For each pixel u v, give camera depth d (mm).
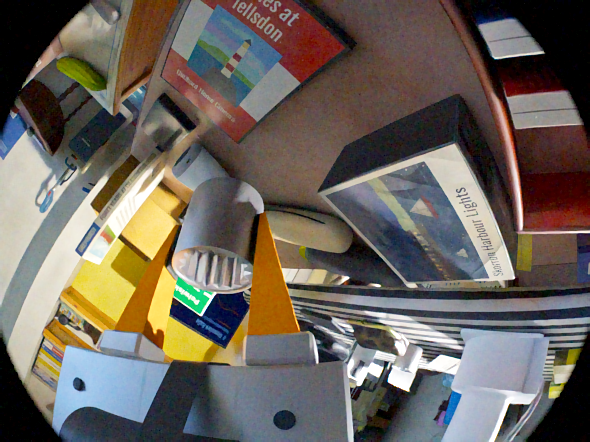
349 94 205
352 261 371
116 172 504
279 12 151
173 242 149
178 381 72
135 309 117
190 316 1575
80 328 1361
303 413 65
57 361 1164
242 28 174
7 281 1088
